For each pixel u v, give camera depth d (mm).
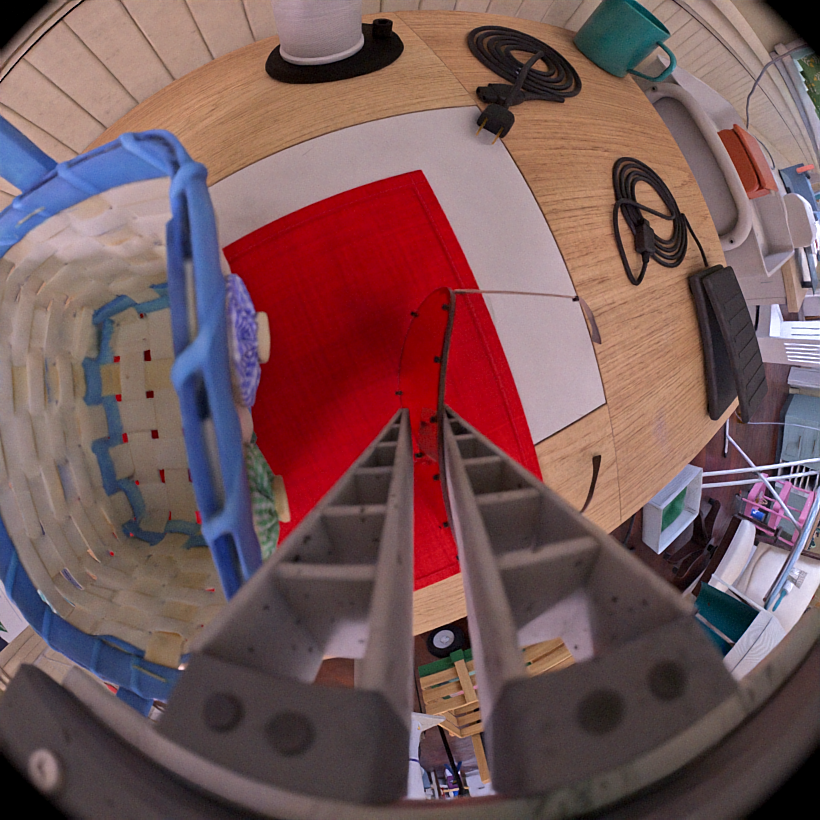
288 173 134
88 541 83
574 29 125
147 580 91
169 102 101
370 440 162
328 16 67
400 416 111
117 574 84
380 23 95
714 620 547
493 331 161
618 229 160
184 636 70
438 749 1461
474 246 155
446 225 149
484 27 115
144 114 98
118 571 86
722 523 1452
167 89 96
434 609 191
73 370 90
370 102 130
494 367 165
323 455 160
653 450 198
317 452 159
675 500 1167
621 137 153
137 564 98
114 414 119
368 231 144
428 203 146
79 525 81
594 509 196
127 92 77
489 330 161
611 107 146
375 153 139
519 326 166
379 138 137
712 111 168
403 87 130
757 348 158
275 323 146
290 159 132
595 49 113
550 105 142
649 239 155
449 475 81
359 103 129
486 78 133
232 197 131
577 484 189
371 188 140
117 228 60
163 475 148
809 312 1233
